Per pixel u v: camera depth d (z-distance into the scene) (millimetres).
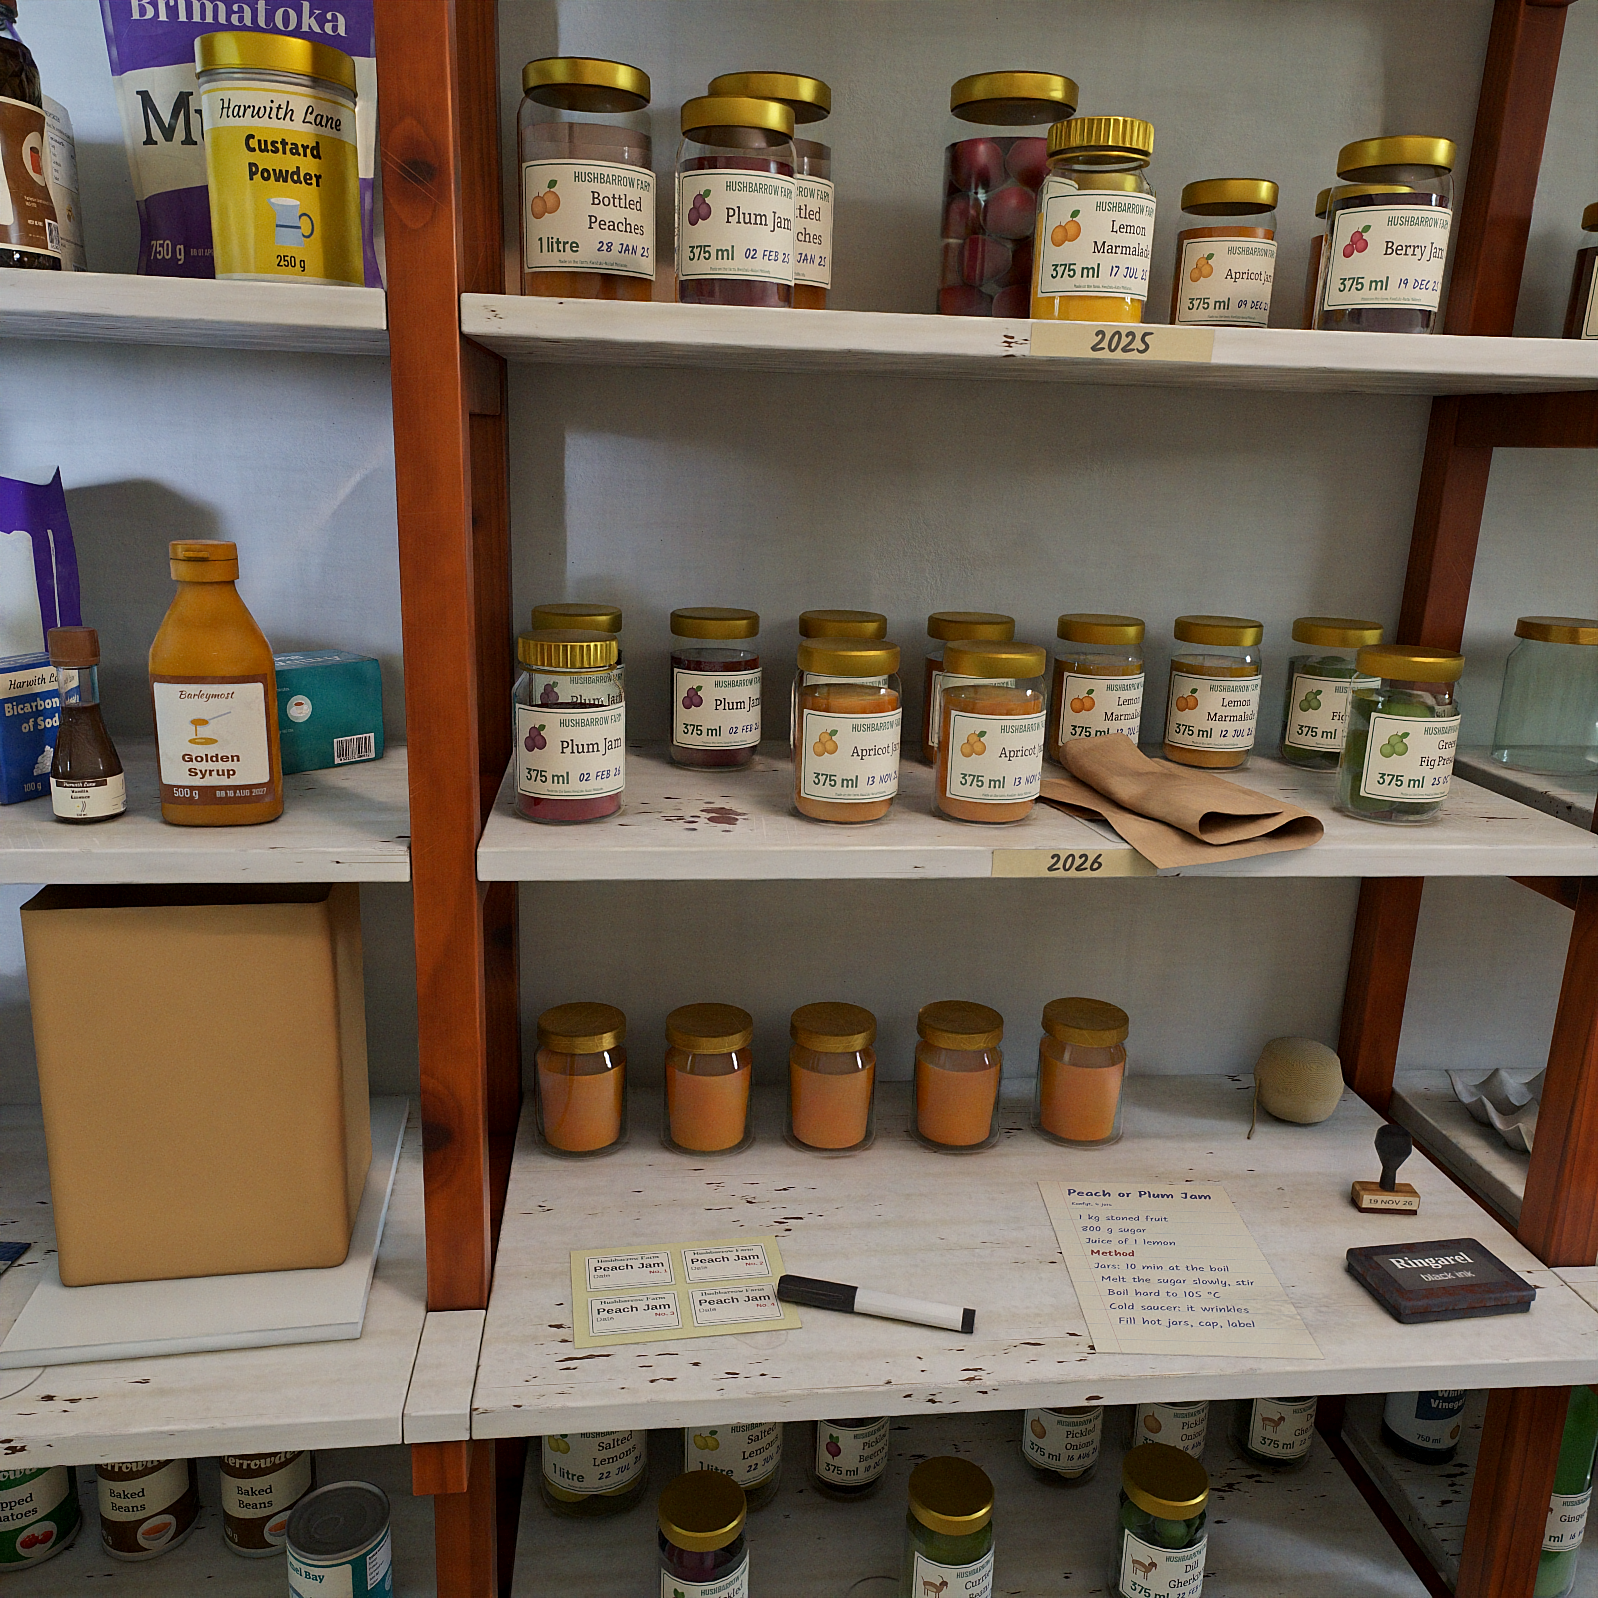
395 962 1189
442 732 819
